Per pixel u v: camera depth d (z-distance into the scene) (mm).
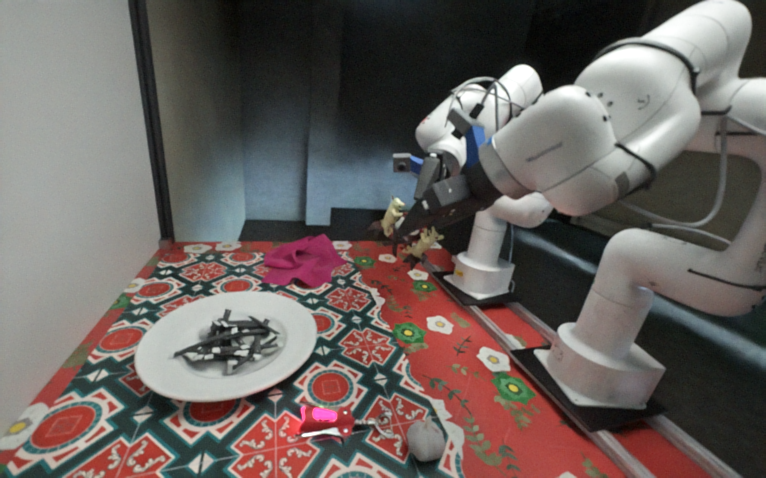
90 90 577
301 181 3743
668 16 1555
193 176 1569
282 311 638
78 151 540
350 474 389
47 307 465
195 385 447
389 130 4475
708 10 319
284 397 484
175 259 864
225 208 2448
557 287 2924
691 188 1461
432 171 516
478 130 374
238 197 3153
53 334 477
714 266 380
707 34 306
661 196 1577
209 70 1883
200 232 1713
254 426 434
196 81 1606
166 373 460
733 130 340
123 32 705
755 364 2124
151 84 794
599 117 273
